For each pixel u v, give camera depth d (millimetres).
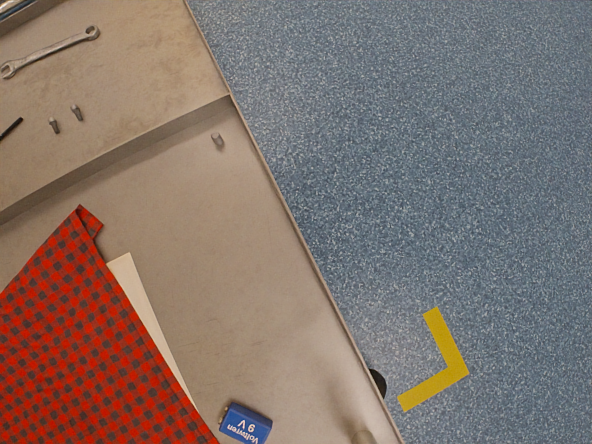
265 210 331
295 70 495
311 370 304
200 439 290
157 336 308
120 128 474
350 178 464
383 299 434
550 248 447
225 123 348
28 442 284
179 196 333
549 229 452
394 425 270
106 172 338
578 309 430
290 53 501
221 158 341
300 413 296
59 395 294
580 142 479
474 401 409
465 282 439
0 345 287
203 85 487
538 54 510
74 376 298
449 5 524
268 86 490
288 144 473
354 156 470
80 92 487
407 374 417
